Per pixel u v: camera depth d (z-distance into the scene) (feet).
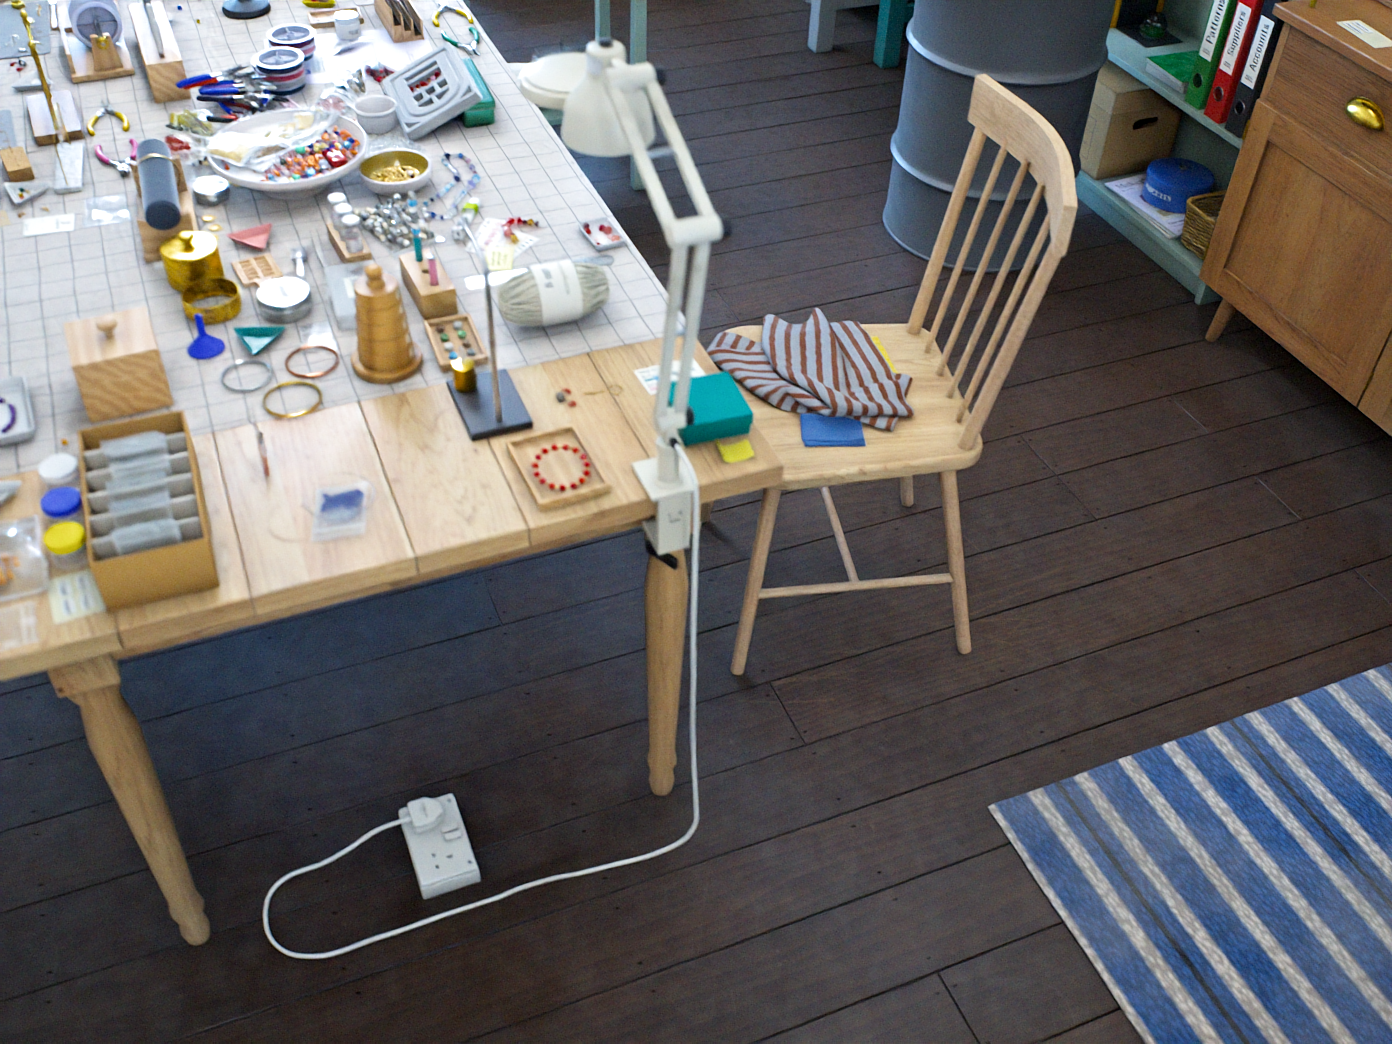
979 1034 6.260
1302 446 9.588
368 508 5.149
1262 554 8.743
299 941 6.482
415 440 5.457
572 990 6.349
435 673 7.751
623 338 6.024
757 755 7.404
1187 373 10.193
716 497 5.401
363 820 7.001
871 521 8.842
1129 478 9.257
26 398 5.486
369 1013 6.227
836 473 6.902
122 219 6.616
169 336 5.913
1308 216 9.063
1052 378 10.082
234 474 5.265
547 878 6.765
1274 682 7.932
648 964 6.462
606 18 11.730
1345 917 6.765
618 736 7.466
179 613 4.717
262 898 6.645
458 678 7.730
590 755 7.363
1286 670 8.005
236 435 5.440
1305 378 10.204
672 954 6.505
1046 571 8.553
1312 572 8.636
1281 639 8.190
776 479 5.472
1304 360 9.377
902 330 7.855
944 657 7.984
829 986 6.412
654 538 5.455
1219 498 9.138
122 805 5.634
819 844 6.995
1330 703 7.806
